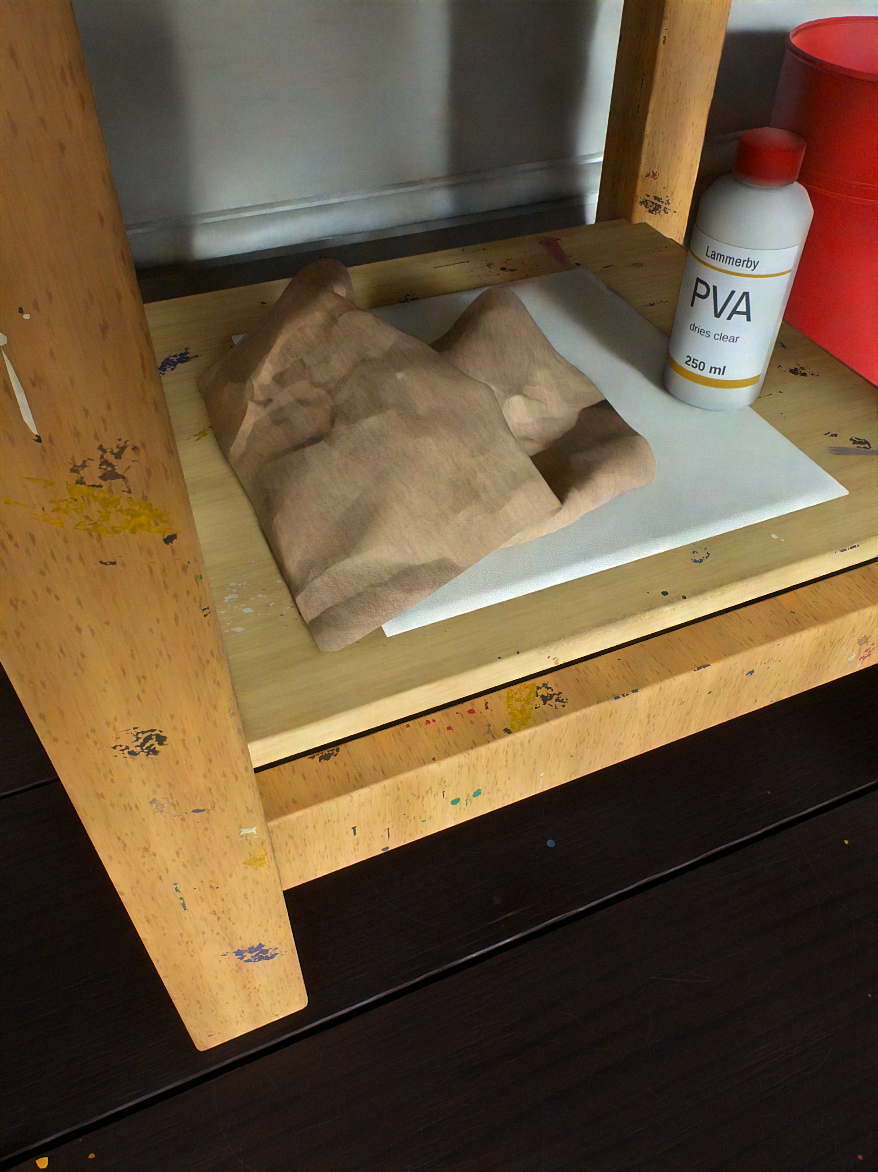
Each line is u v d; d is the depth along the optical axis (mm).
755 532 494
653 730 470
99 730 282
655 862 548
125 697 277
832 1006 490
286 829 391
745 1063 469
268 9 711
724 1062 469
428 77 794
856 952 511
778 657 473
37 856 545
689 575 469
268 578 463
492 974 499
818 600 483
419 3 752
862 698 640
